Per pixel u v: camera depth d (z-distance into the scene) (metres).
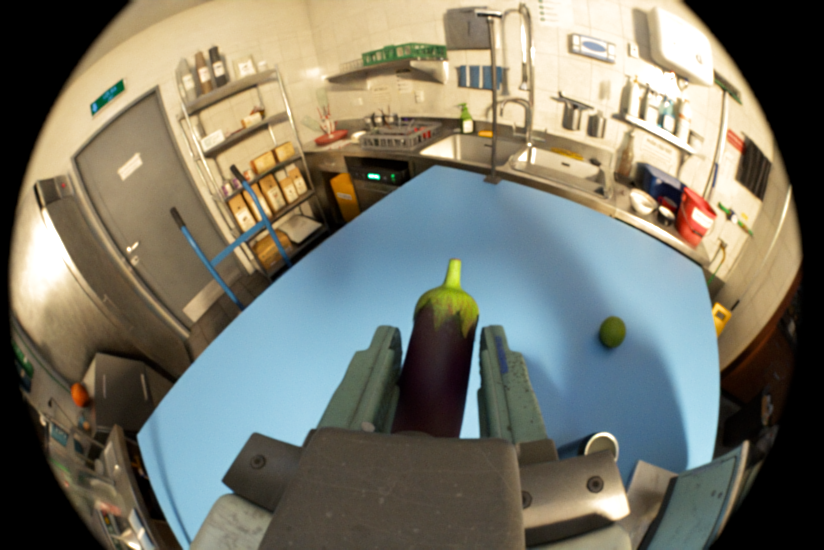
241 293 2.030
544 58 0.866
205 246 1.741
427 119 1.649
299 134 1.990
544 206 0.766
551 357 0.425
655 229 0.679
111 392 0.486
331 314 0.567
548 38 0.743
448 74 1.293
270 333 0.550
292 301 0.611
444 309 0.110
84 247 0.530
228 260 1.995
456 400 0.106
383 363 0.098
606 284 0.513
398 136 1.279
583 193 0.860
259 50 1.179
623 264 0.547
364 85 1.648
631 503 0.179
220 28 0.754
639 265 0.534
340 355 0.493
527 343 0.454
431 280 0.598
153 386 0.805
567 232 0.662
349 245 0.734
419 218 0.782
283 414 0.413
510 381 0.079
